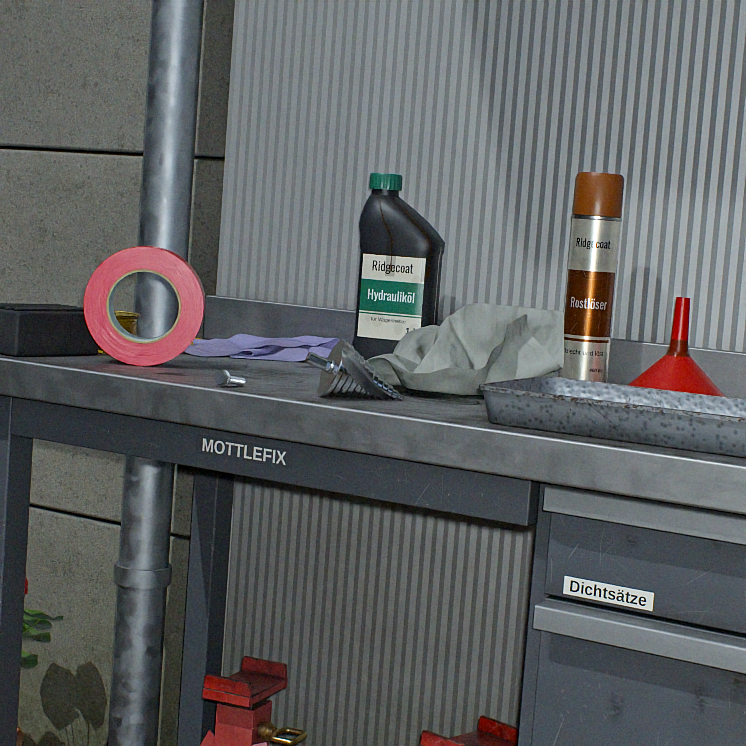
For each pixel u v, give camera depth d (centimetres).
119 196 232.5
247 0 215.8
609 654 140.6
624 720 140.1
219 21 221.9
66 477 240.0
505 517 145.4
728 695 135.1
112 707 222.6
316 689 214.6
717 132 182.5
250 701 190.2
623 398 154.4
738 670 131.9
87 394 164.9
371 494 152.8
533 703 146.7
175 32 212.5
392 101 204.6
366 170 207.0
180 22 212.5
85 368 166.6
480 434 141.3
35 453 243.1
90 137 234.9
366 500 209.1
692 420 134.9
